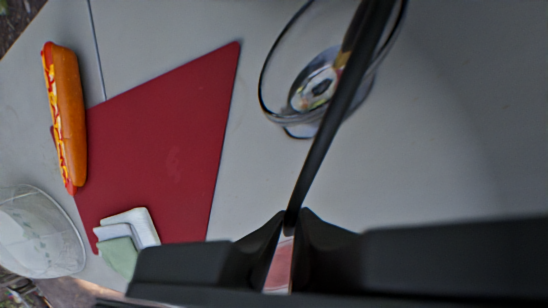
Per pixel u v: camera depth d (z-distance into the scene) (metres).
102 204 0.340
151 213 0.293
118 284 0.514
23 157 0.382
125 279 0.476
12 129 0.346
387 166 0.146
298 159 0.170
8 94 0.299
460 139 0.123
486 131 0.117
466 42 0.104
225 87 0.163
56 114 0.240
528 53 0.098
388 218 0.163
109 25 0.180
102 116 0.237
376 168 0.149
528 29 0.095
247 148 0.184
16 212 0.381
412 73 0.118
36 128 0.313
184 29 0.157
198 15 0.148
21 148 0.367
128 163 0.259
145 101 0.201
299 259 0.068
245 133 0.178
